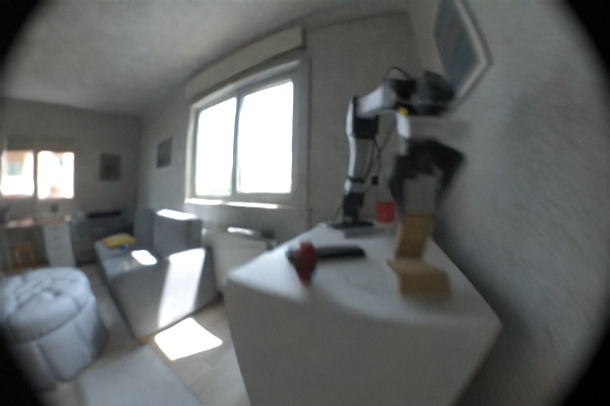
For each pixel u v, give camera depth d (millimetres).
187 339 959
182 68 1505
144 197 2529
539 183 167
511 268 227
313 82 1127
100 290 1155
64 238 1213
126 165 2511
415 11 631
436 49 515
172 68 1457
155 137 2248
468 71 341
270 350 276
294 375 258
